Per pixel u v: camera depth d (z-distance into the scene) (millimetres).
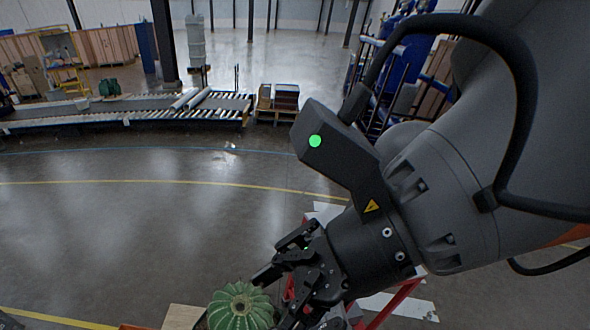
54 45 4740
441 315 1602
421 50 2451
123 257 1933
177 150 3111
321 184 2556
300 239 248
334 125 95
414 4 2521
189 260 1888
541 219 91
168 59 5046
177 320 649
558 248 2068
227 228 2096
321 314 216
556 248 2067
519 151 73
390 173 134
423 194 116
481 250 114
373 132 3556
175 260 1892
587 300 1679
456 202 106
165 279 1789
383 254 148
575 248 2077
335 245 167
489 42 61
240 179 2593
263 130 3536
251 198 2366
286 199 2362
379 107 3032
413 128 547
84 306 1676
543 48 71
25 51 5895
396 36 80
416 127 544
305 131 107
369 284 167
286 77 6372
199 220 2169
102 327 1578
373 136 3298
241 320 244
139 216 2241
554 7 66
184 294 1710
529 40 74
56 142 3641
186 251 1945
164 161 2920
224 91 5100
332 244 170
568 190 79
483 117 91
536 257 1978
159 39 4724
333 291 185
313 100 108
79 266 1899
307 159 110
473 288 1745
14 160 3333
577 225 87
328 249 204
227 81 5940
